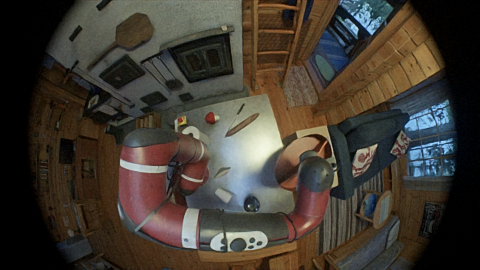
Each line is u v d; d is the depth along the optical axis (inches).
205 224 6.91
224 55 40.45
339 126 43.19
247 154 35.66
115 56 22.77
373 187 57.10
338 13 63.49
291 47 46.27
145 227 5.38
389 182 56.51
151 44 26.48
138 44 23.96
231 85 63.90
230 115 38.02
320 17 39.52
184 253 52.47
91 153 58.36
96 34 11.38
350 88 36.07
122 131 67.30
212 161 35.40
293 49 46.37
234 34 32.69
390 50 13.10
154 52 30.03
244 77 74.04
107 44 16.94
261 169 34.77
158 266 48.06
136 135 6.34
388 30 12.07
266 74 74.39
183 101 65.29
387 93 23.95
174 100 64.36
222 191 31.68
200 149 17.27
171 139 9.04
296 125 67.44
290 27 46.61
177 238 5.90
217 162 35.33
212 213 7.99
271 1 33.82
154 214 6.09
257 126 37.22
